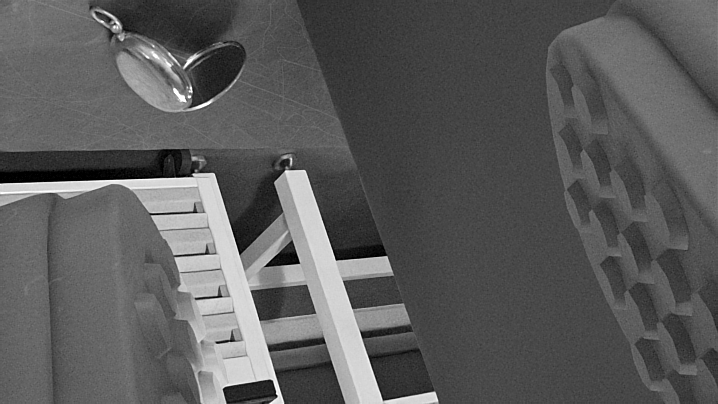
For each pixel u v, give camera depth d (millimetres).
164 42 558
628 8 57
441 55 421
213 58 570
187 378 54
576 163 62
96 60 554
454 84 416
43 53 535
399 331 3864
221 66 562
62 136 609
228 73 554
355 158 475
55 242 54
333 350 2640
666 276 51
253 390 2320
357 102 465
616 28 56
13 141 598
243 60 554
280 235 2812
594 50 55
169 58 516
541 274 386
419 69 430
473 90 408
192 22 550
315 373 3493
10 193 2257
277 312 3223
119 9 522
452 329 425
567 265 375
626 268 61
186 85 523
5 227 54
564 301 378
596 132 56
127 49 520
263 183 2917
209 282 2396
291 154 2804
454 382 428
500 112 397
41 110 579
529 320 392
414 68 432
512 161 394
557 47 60
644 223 55
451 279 422
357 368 2602
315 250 2702
